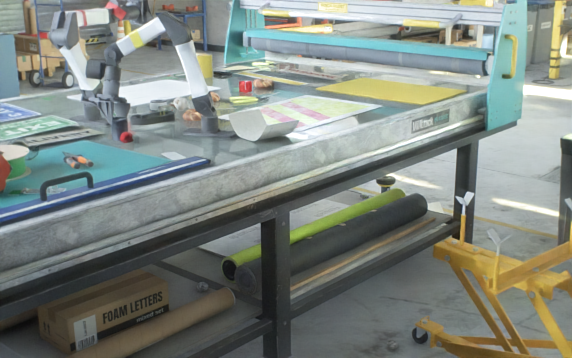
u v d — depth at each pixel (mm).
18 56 9104
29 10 10146
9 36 6585
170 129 3000
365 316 3428
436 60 3803
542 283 2628
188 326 2800
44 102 3521
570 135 4031
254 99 3461
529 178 5401
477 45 9193
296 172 2705
